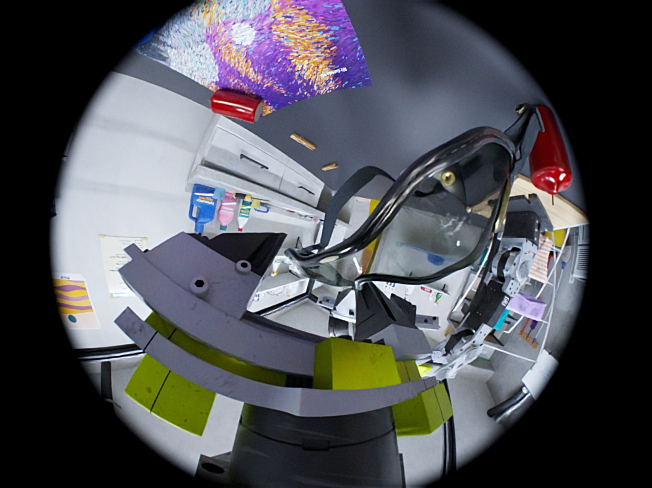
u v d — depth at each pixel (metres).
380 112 0.149
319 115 0.194
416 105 0.109
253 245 0.068
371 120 0.173
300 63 0.091
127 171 0.269
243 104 0.147
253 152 0.435
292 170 0.624
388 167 0.306
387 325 0.069
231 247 0.056
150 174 0.389
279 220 1.344
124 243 0.335
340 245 0.054
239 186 0.417
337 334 0.262
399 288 1.949
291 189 0.663
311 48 0.069
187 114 0.409
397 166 0.284
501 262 0.155
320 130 0.241
